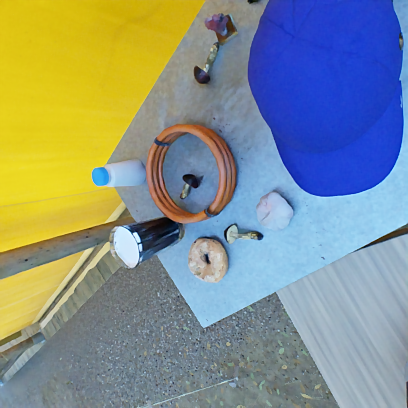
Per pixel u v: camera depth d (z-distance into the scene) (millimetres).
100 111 981
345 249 410
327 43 258
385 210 371
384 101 302
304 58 267
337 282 528
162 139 520
